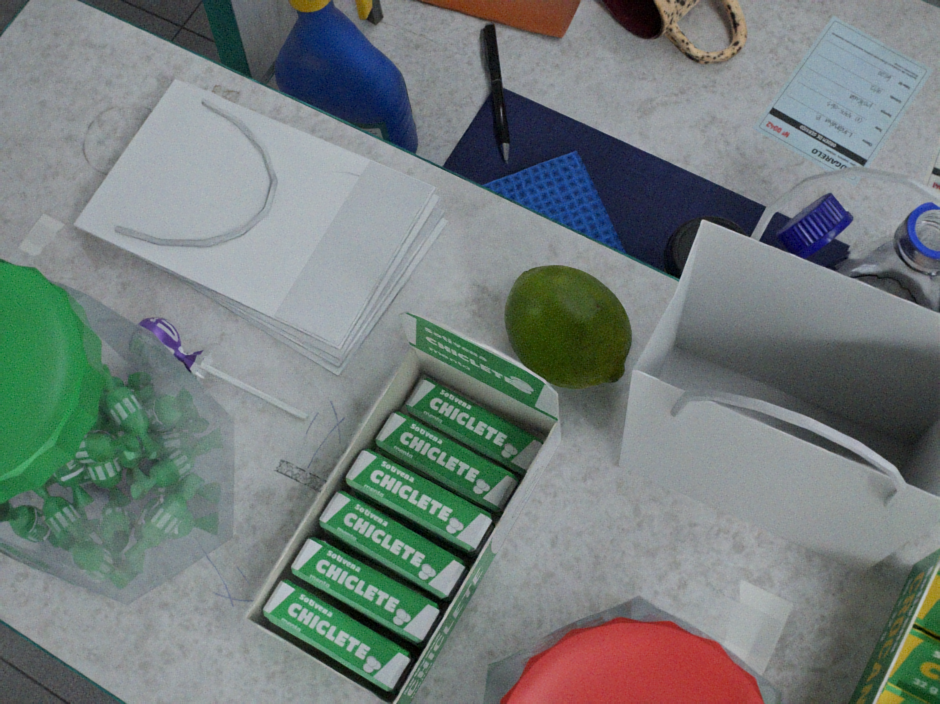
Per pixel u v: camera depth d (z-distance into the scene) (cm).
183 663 57.6
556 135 99.9
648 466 56.9
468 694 56.2
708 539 57.8
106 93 69.2
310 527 56.6
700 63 101.6
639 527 58.3
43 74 70.0
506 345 62.0
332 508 55.9
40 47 70.7
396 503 55.8
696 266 51.2
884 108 98.9
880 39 101.2
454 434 59.2
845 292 47.1
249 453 61.0
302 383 62.1
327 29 83.9
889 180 40.8
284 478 60.4
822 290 47.9
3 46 71.0
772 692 55.2
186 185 64.2
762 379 59.5
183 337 63.5
